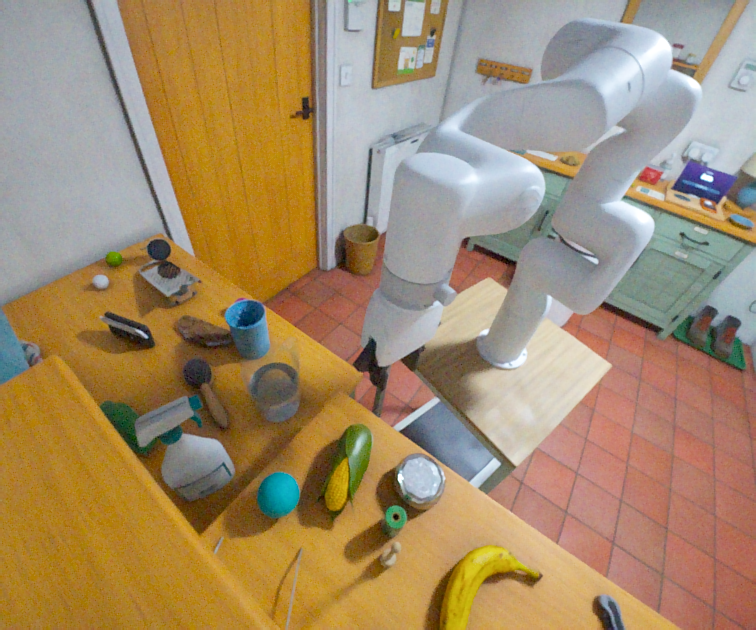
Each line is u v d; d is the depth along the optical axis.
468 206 0.278
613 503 1.361
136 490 0.144
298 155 1.712
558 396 0.750
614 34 0.350
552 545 0.496
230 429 0.714
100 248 1.091
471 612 0.433
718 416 1.698
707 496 1.393
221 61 1.179
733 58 1.518
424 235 0.289
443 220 0.277
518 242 2.353
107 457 0.153
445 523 0.511
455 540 0.495
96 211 1.029
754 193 1.624
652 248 1.861
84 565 0.122
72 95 0.840
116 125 0.961
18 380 0.176
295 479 0.542
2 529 0.127
